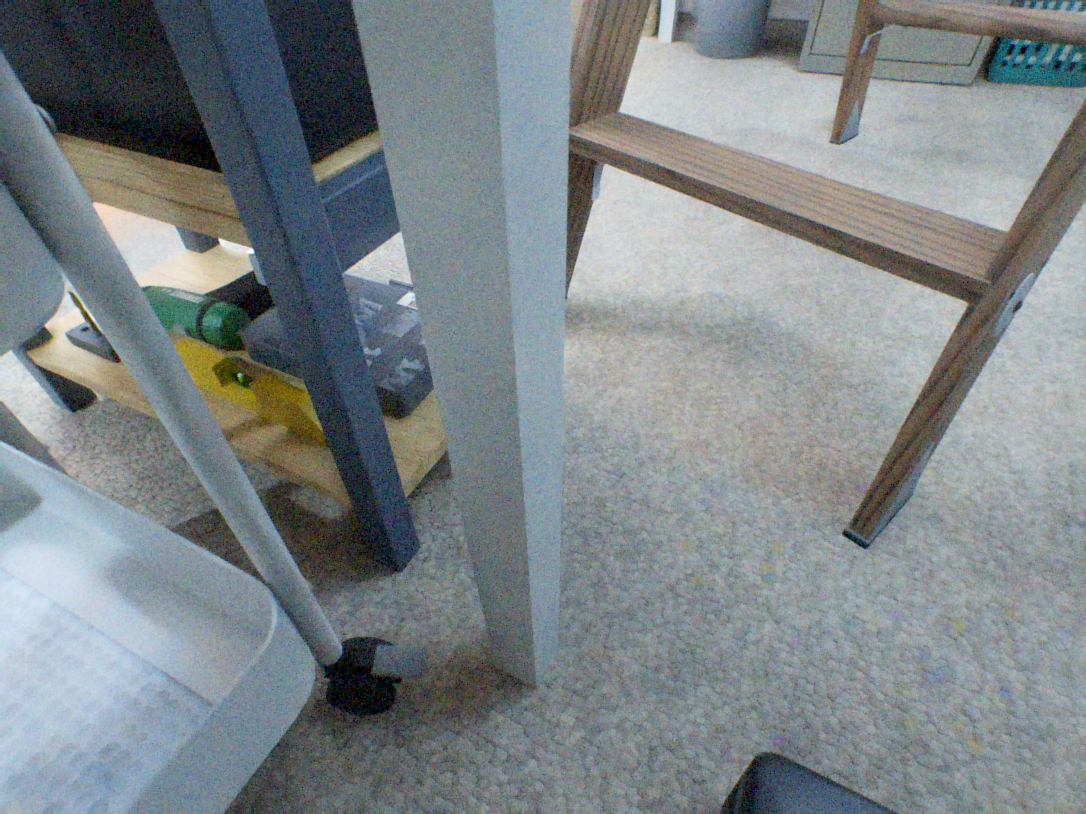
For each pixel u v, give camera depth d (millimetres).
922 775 425
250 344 605
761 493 602
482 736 448
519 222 206
